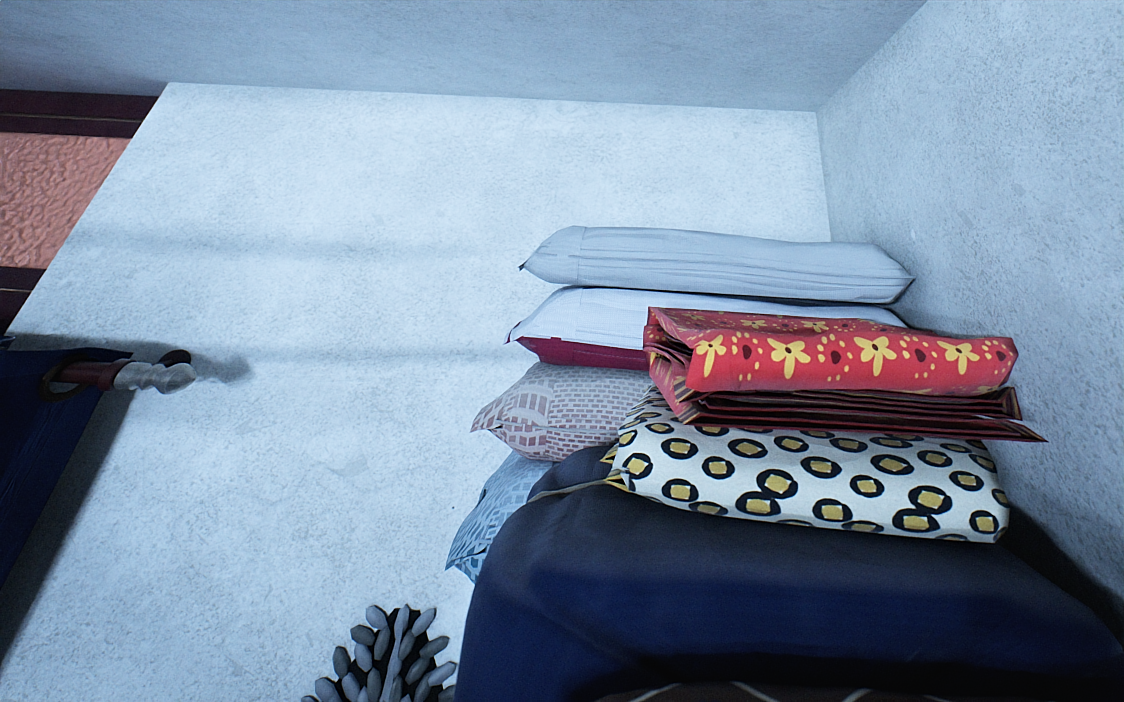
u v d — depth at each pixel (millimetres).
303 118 1033
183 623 652
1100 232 362
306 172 972
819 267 600
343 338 822
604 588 271
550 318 562
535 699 250
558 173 967
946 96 566
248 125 1025
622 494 364
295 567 679
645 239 625
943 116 570
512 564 296
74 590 668
